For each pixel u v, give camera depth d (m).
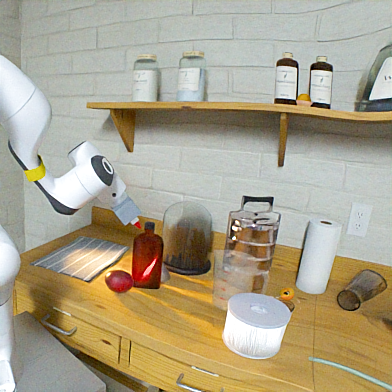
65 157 1.653
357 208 0.972
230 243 1.013
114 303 0.907
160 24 1.255
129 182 1.464
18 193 1.834
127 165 1.457
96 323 0.858
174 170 1.338
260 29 1.051
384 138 0.904
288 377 0.607
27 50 1.657
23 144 0.680
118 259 1.198
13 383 0.704
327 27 0.930
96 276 1.061
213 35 1.150
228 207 1.241
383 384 0.591
